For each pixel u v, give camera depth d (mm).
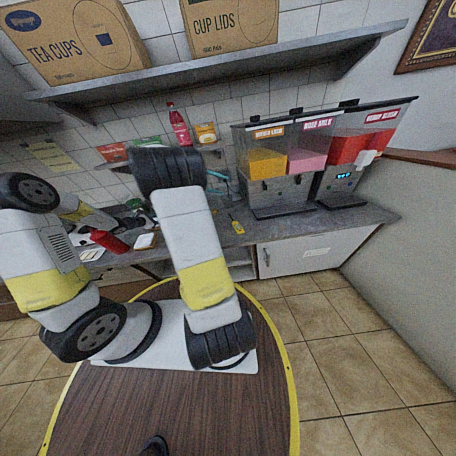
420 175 577
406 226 674
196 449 269
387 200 720
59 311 267
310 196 908
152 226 707
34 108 621
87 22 425
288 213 796
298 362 847
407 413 662
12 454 733
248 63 553
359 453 604
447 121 960
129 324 358
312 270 1178
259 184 763
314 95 772
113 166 727
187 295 215
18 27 419
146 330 383
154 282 1008
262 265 992
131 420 308
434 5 588
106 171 951
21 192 247
